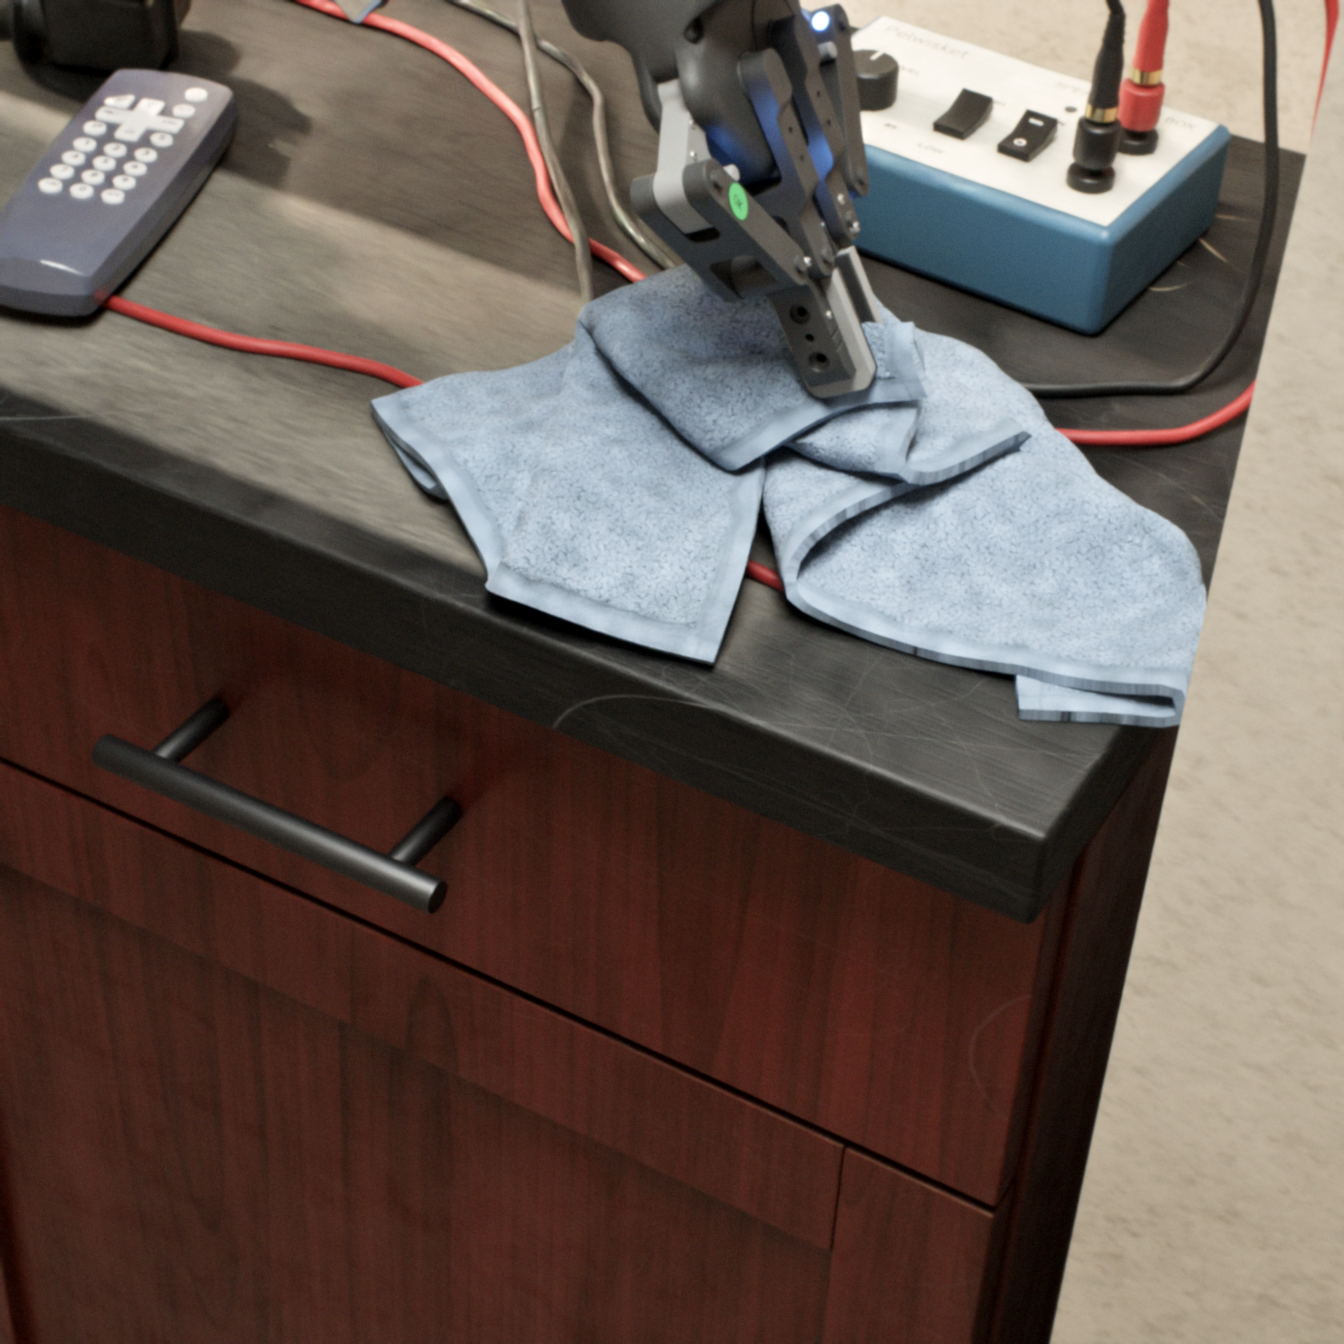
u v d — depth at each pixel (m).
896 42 1.004
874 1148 0.877
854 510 0.799
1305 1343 0.720
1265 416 0.567
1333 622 0.587
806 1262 0.943
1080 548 0.802
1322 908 0.634
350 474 0.847
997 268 0.933
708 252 0.752
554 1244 1.017
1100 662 0.775
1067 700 0.769
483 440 0.830
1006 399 0.858
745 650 0.787
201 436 0.859
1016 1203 0.886
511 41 1.084
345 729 0.896
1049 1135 0.886
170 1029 1.070
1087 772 0.752
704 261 0.757
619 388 0.837
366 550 0.816
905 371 0.802
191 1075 1.082
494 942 0.919
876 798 0.753
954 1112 0.847
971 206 0.926
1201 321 0.941
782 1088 0.884
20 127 1.008
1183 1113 0.695
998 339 0.927
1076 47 1.085
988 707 0.772
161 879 1.001
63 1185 1.185
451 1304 1.078
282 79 1.049
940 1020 0.827
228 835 0.963
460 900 0.916
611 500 0.793
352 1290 1.111
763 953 0.851
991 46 1.104
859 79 0.954
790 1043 0.869
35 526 0.920
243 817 0.878
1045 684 0.774
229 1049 1.057
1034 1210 0.910
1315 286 0.545
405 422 0.849
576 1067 0.935
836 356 0.794
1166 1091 0.694
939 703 0.772
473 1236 1.042
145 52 1.028
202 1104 1.090
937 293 0.948
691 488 0.804
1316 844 0.624
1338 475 0.566
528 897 0.896
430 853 0.910
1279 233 0.991
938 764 0.751
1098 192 0.921
